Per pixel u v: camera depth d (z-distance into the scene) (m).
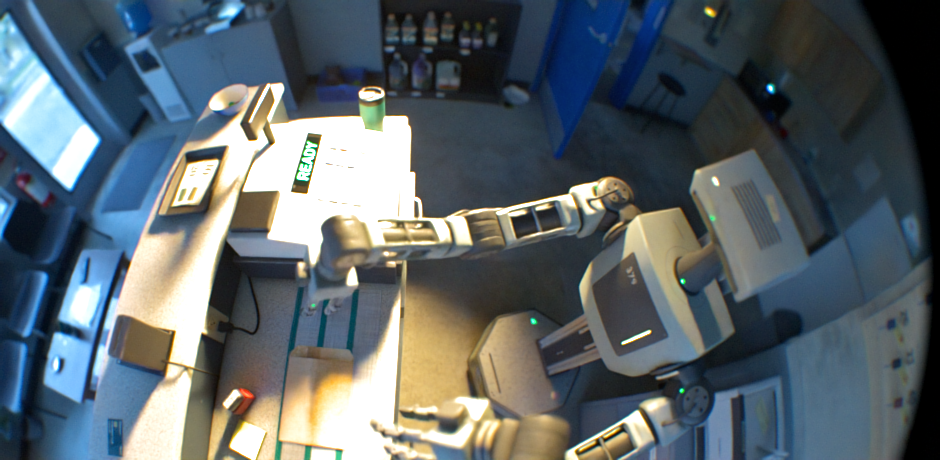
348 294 0.597
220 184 0.771
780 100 1.011
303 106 2.517
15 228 1.397
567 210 0.585
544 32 1.920
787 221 0.185
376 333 0.755
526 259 1.785
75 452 1.399
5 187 1.289
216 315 0.719
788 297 1.097
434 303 1.716
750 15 0.834
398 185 0.803
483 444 0.354
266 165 0.756
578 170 2.054
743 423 0.483
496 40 2.028
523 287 1.715
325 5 1.951
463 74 2.436
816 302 0.796
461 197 1.995
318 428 0.668
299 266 0.556
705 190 0.286
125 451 0.498
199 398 0.642
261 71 2.102
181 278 0.662
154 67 2.032
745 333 1.348
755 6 0.726
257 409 0.695
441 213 1.952
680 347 0.393
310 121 1.094
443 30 1.922
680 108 2.083
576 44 1.575
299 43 2.274
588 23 1.355
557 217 0.599
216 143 0.847
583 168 2.061
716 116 1.779
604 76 2.643
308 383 0.708
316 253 0.562
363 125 1.061
